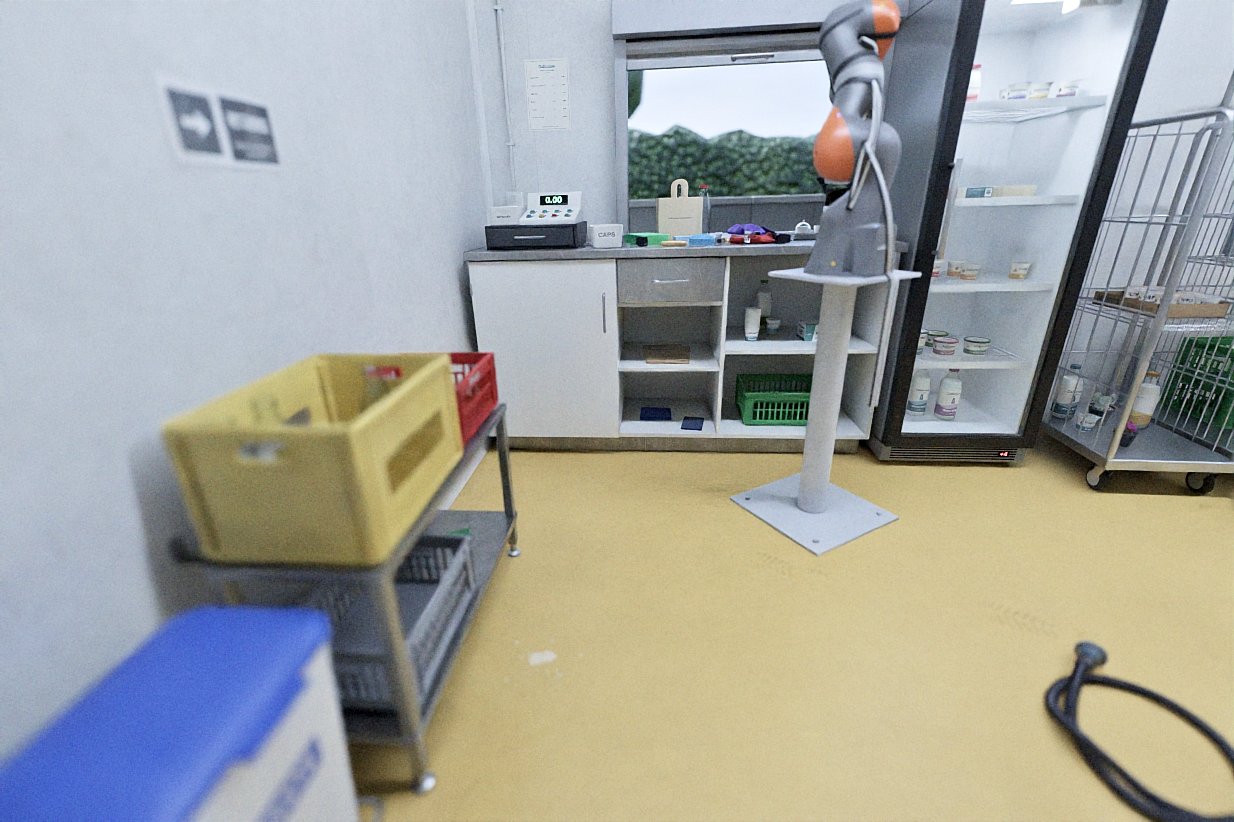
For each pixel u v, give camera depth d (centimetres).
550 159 264.7
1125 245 257.2
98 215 82.9
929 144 199.2
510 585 172.6
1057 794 109.4
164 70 93.9
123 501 87.0
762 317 267.1
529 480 237.7
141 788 59.3
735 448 257.8
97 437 82.9
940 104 192.0
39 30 75.1
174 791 59.2
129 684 72.2
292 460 86.8
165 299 94.1
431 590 145.8
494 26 246.3
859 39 165.1
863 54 160.6
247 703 69.4
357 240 154.6
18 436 72.7
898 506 210.0
